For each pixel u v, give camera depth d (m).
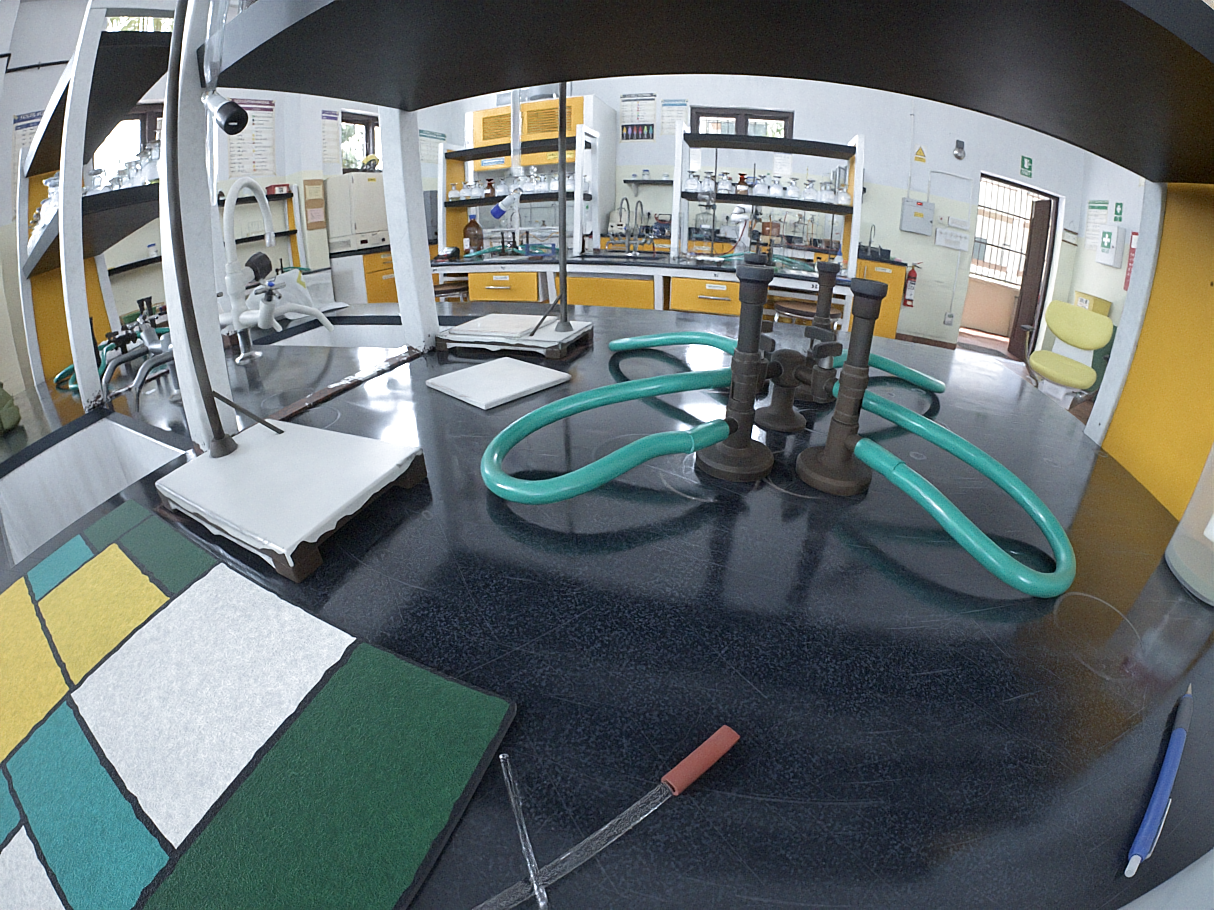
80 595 0.164
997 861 0.088
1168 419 0.276
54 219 0.387
